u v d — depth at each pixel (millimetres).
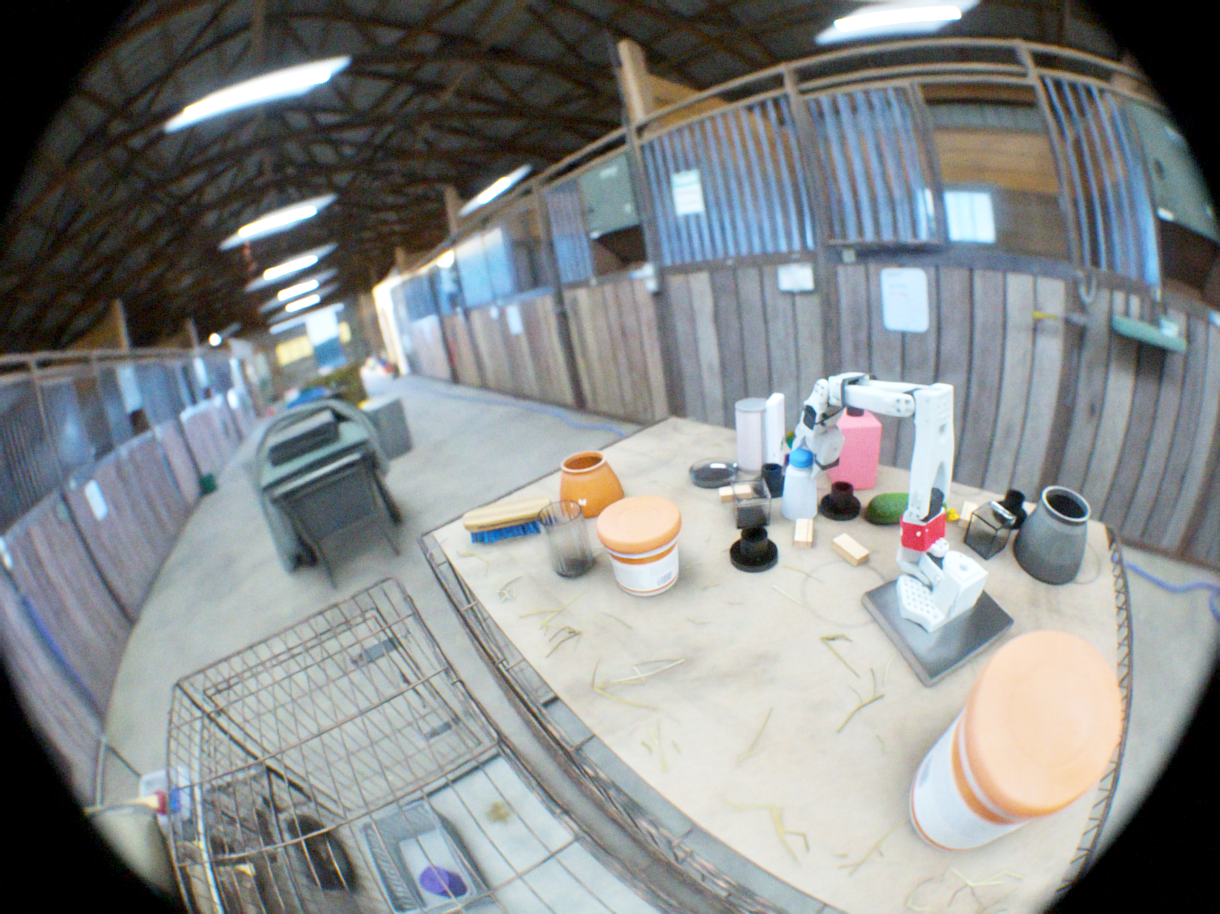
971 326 1235
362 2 1966
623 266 3099
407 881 486
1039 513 330
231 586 1838
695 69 3842
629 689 385
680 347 2707
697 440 960
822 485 676
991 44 483
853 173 3769
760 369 2288
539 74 4107
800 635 401
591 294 3189
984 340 1198
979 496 509
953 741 154
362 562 2042
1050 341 931
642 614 491
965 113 2317
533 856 616
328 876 361
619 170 2430
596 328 3308
